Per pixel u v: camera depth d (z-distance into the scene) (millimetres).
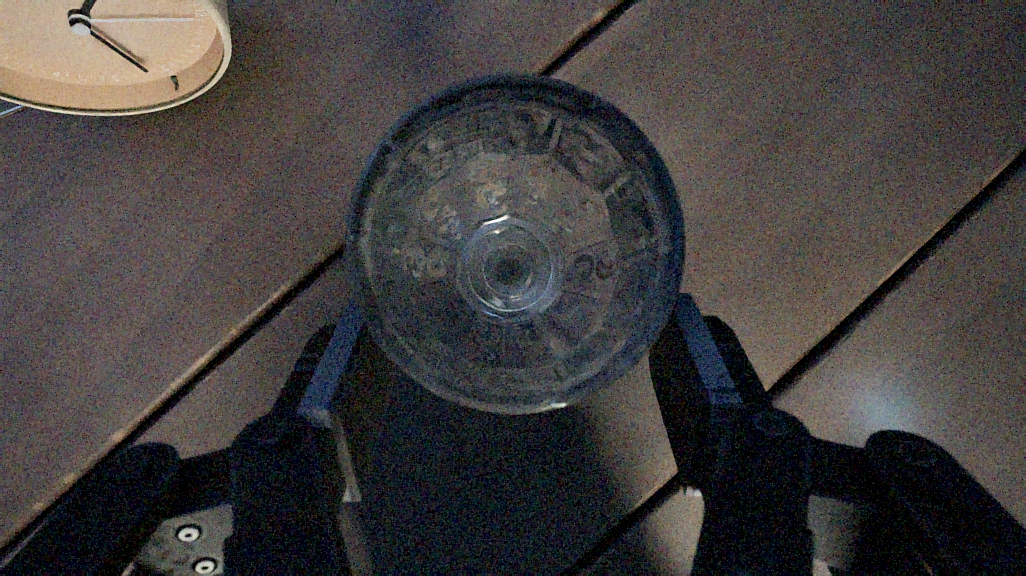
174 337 260
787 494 76
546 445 263
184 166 261
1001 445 268
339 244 265
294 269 262
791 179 268
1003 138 271
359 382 107
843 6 270
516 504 262
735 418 88
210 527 85
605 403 264
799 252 267
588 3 267
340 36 264
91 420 258
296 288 269
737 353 110
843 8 270
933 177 269
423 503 261
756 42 269
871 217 268
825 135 269
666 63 267
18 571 69
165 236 261
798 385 266
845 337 268
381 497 261
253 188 262
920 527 72
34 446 257
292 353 261
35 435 258
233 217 261
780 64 269
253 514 76
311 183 263
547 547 262
